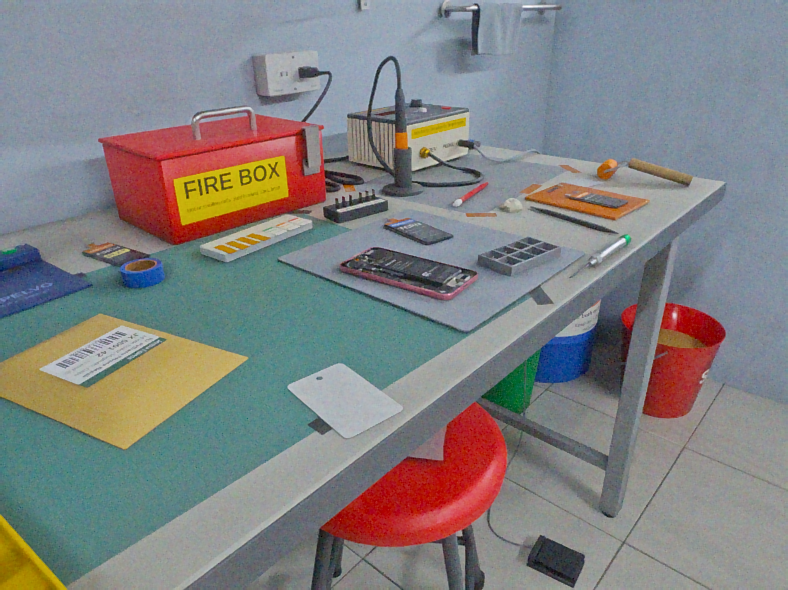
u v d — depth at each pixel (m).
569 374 1.782
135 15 0.856
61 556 0.320
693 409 1.671
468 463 0.782
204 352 0.489
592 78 1.730
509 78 1.650
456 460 0.787
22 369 0.467
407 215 0.835
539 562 1.188
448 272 0.635
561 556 1.194
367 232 0.773
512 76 1.659
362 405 0.437
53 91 0.804
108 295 0.619
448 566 0.802
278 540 0.345
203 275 0.662
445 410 0.456
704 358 1.522
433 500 0.725
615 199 0.867
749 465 1.465
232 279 0.651
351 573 1.203
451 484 0.748
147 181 0.738
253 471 0.378
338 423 0.419
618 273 0.681
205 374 0.471
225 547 0.324
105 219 0.851
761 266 1.601
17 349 0.521
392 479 0.756
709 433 1.577
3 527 0.323
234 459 0.388
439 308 0.572
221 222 0.786
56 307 0.595
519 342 0.525
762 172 1.523
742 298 1.662
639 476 1.437
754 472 1.443
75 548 0.325
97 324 0.531
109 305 0.598
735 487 1.399
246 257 0.709
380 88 1.277
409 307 0.575
